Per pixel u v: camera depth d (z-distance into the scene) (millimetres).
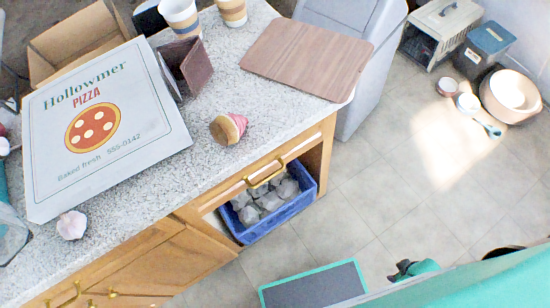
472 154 1473
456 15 1578
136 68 663
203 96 657
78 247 515
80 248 514
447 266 1236
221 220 1255
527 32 1475
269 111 619
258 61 682
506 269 116
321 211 1416
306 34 709
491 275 117
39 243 525
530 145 1459
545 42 1406
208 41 744
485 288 112
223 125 537
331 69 648
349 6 981
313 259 1315
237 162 571
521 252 144
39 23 2536
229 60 703
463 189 1392
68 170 548
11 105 1657
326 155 964
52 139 590
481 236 1277
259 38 719
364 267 1276
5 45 2460
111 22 1573
